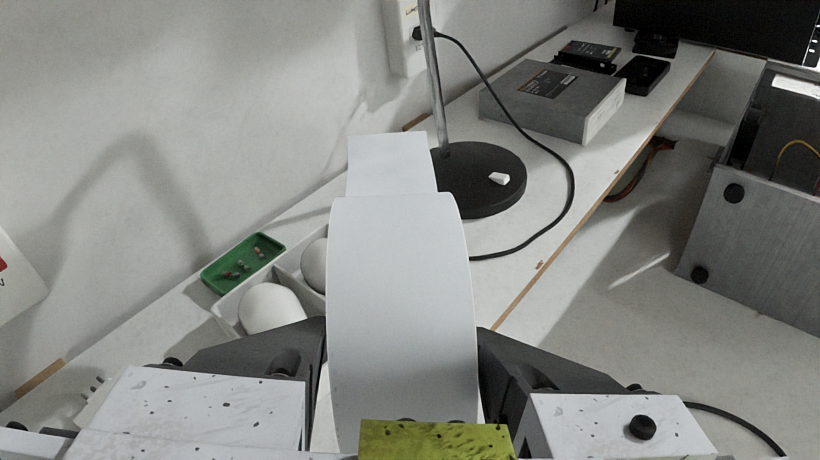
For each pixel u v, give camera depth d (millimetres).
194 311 461
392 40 635
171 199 488
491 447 82
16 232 377
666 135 892
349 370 147
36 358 427
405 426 85
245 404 98
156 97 436
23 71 339
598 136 635
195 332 440
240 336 387
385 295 151
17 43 328
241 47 484
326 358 370
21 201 373
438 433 84
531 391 117
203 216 527
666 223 702
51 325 430
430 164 265
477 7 770
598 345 554
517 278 454
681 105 953
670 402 114
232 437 89
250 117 526
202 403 96
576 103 627
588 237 697
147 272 496
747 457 427
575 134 619
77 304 445
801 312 515
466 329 150
